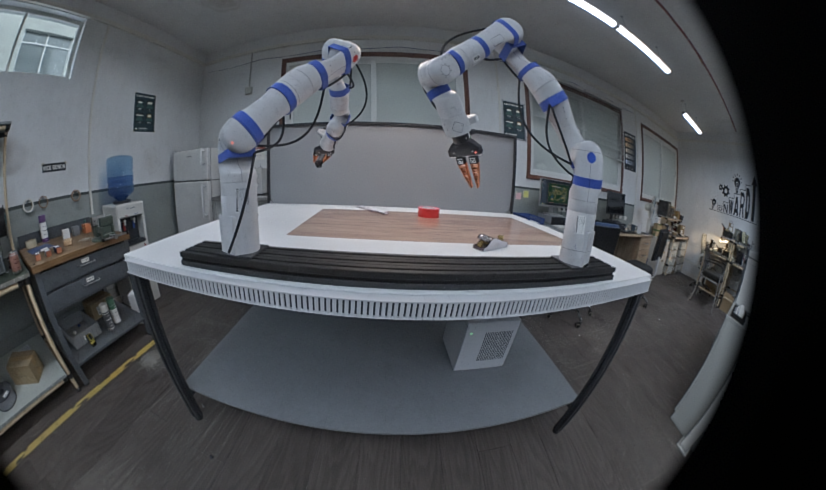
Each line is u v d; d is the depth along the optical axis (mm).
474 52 446
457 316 439
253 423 856
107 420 542
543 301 403
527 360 901
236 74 2493
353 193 1706
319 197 1748
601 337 1047
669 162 1375
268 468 625
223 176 509
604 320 1219
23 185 624
